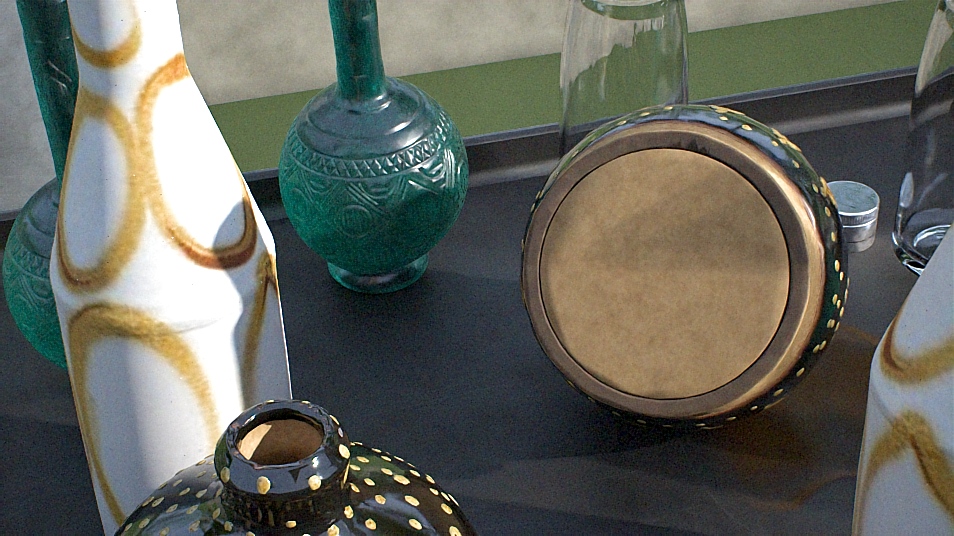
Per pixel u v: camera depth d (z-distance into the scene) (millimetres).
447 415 708
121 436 593
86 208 553
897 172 847
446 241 808
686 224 625
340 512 495
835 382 718
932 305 503
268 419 500
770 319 619
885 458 529
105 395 585
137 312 560
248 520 488
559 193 636
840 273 653
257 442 504
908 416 512
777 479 673
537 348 742
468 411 710
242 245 571
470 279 783
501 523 657
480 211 828
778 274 618
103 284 559
